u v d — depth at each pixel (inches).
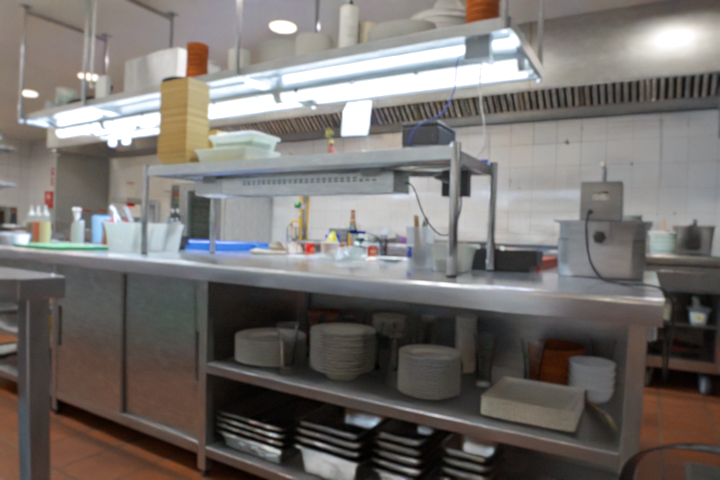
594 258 68.43
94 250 101.08
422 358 58.99
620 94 155.93
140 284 83.02
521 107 171.15
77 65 185.82
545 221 174.37
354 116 103.39
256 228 227.08
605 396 58.68
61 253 91.88
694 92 144.94
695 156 150.99
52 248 94.93
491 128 183.95
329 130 86.46
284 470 67.57
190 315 76.73
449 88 94.00
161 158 92.53
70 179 282.69
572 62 131.88
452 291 52.89
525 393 57.43
